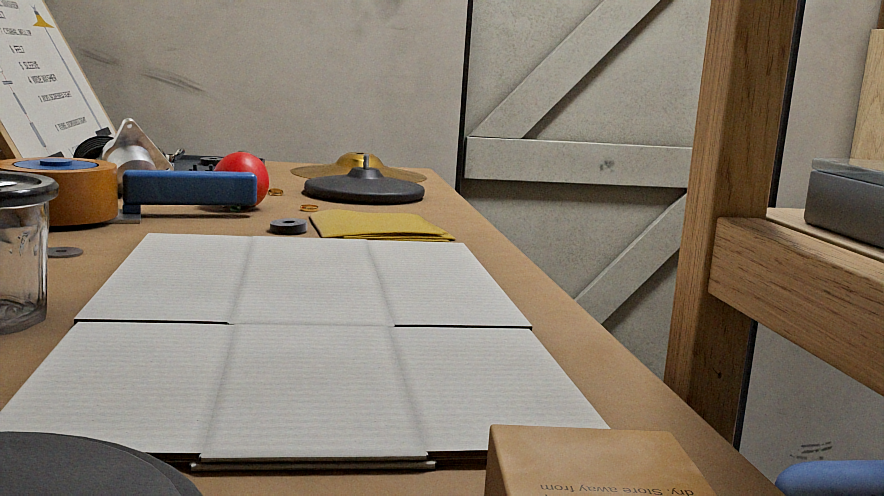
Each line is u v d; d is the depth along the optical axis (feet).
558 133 5.471
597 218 5.633
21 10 3.711
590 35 5.309
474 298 2.024
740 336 1.813
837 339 1.342
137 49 4.689
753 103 1.705
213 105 4.810
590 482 0.926
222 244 2.412
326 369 1.507
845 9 5.227
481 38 5.271
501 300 2.022
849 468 1.897
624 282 5.699
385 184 3.463
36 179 1.747
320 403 1.359
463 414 1.352
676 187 5.605
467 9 4.899
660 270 5.779
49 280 2.034
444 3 4.873
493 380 1.506
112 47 4.668
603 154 5.483
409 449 1.220
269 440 1.219
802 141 5.373
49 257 2.241
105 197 2.634
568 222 5.610
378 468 1.200
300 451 1.192
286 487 1.139
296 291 1.986
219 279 2.046
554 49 5.339
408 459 1.204
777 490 1.219
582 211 5.608
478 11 5.233
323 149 4.952
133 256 2.212
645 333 5.863
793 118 5.331
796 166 5.404
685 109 5.559
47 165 2.619
